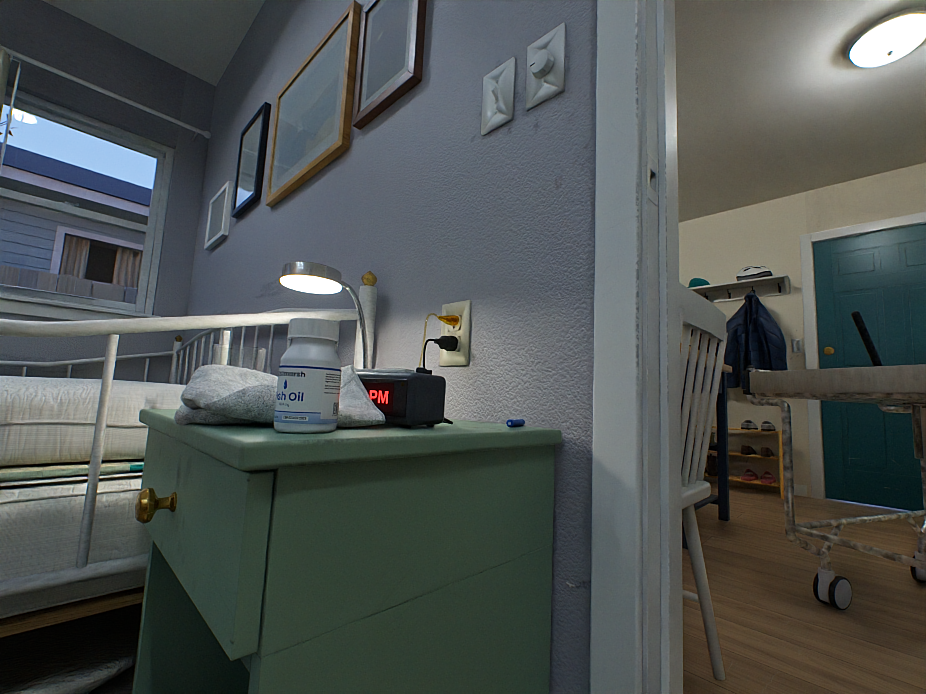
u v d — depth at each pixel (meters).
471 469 0.445
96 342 2.043
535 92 0.666
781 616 1.281
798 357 3.269
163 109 2.285
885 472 2.863
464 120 0.792
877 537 2.159
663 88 0.560
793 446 3.228
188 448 0.413
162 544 0.446
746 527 2.246
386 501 0.366
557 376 0.584
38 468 0.602
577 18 0.630
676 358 0.573
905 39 1.871
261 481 0.295
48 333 0.546
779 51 2.057
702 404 0.981
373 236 0.982
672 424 0.518
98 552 0.588
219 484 0.332
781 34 1.963
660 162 0.552
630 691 0.454
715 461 3.374
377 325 0.926
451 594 0.416
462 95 0.805
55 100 1.981
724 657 1.056
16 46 1.886
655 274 0.530
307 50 1.441
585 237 0.577
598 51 0.578
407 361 0.833
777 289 3.400
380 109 1.008
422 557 0.392
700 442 0.975
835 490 3.029
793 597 1.416
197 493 0.373
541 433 0.521
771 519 2.434
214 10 1.975
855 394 1.181
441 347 0.715
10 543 0.528
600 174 0.554
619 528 0.483
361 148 1.075
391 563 0.367
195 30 2.091
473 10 0.811
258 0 1.914
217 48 2.198
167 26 2.074
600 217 0.547
